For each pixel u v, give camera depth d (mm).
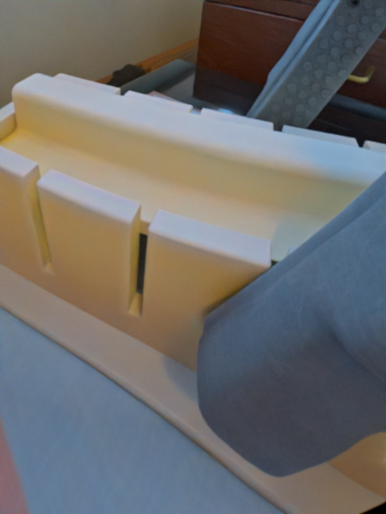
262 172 60
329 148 62
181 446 55
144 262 77
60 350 66
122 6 370
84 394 60
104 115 72
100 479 52
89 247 60
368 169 55
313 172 56
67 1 298
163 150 67
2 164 63
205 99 209
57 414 58
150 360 63
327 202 56
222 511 50
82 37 328
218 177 64
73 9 307
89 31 334
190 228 51
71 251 63
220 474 53
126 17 382
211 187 65
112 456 54
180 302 55
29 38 271
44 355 65
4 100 262
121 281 60
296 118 88
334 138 81
